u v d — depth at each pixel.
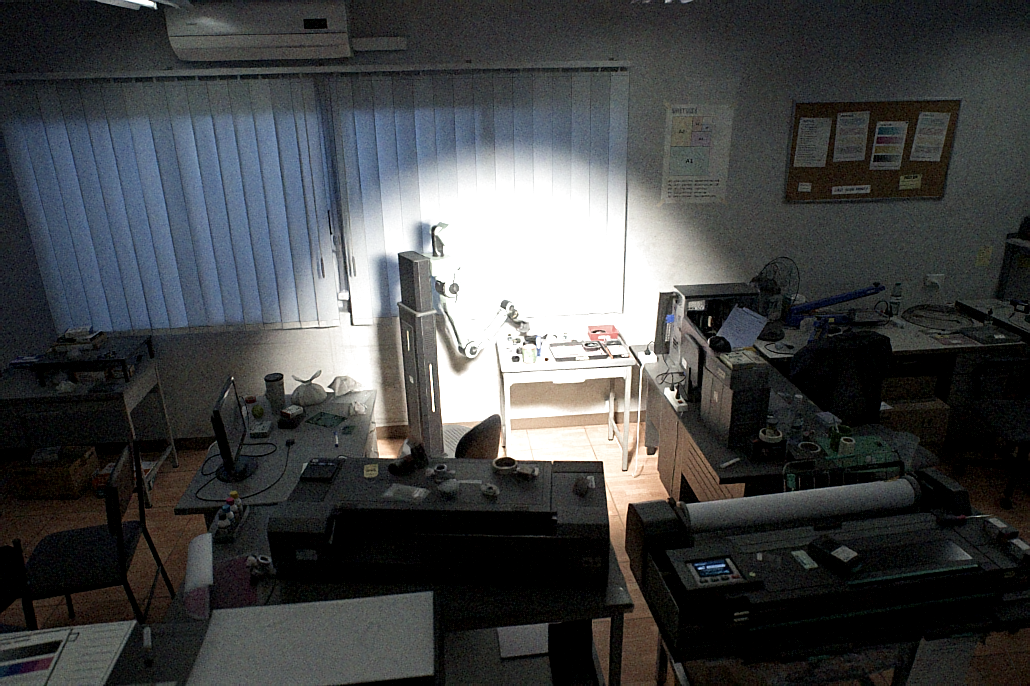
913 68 4.302
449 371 4.703
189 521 3.940
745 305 3.848
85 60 3.823
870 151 4.449
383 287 4.373
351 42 3.878
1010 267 4.788
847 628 2.169
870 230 4.653
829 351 3.764
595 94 4.107
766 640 2.131
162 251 4.154
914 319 4.627
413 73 4.023
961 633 2.121
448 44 3.987
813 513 2.451
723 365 3.068
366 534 2.406
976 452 4.504
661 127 4.276
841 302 4.566
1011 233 4.745
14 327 4.299
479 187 4.230
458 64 3.944
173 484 4.304
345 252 4.370
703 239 4.557
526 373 4.070
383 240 4.262
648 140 4.296
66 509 4.065
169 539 3.787
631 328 4.727
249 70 3.842
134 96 3.842
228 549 2.499
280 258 4.244
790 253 4.653
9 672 1.724
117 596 3.370
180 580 3.474
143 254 4.148
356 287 4.365
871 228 4.648
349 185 4.142
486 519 2.357
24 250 4.144
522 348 4.051
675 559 2.200
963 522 2.389
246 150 4.003
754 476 2.903
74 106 3.833
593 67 4.112
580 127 4.160
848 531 2.358
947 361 4.241
